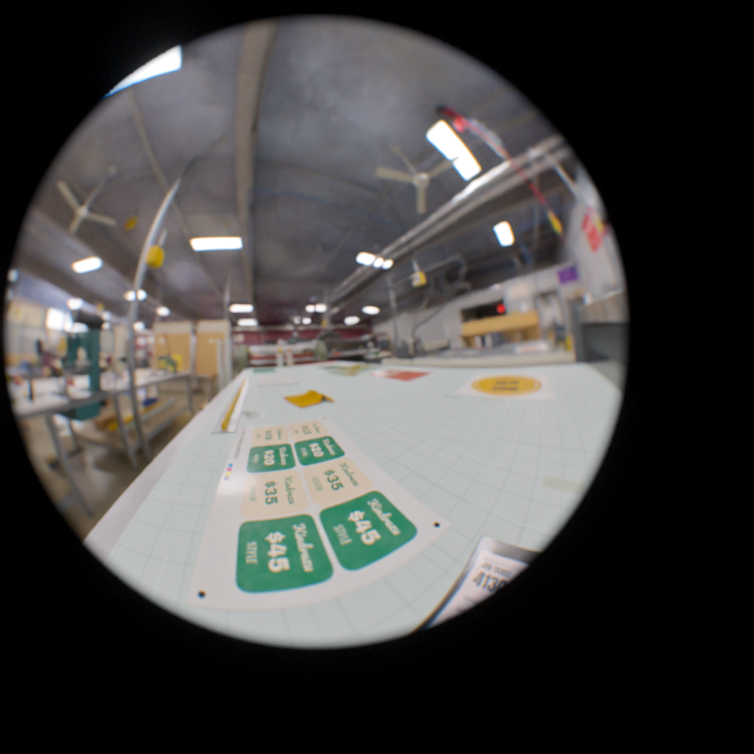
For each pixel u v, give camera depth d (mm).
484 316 6267
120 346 2947
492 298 4028
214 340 4182
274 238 4072
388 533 87
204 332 4113
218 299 7510
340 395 751
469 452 172
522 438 113
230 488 172
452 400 426
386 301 10607
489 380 468
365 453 278
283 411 577
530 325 1863
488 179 973
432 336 7153
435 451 219
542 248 1923
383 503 139
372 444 307
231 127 982
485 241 3239
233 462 247
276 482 204
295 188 2513
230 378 3030
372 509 132
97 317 531
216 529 86
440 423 315
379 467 223
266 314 11189
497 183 961
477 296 4690
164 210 1104
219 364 2988
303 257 5189
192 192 1956
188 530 68
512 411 205
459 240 3673
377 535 88
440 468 170
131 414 1203
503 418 204
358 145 1514
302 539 94
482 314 6385
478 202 1495
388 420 415
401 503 129
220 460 245
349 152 1673
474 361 1440
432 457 206
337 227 3874
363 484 188
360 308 11889
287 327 14011
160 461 181
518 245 2599
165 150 852
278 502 157
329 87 568
